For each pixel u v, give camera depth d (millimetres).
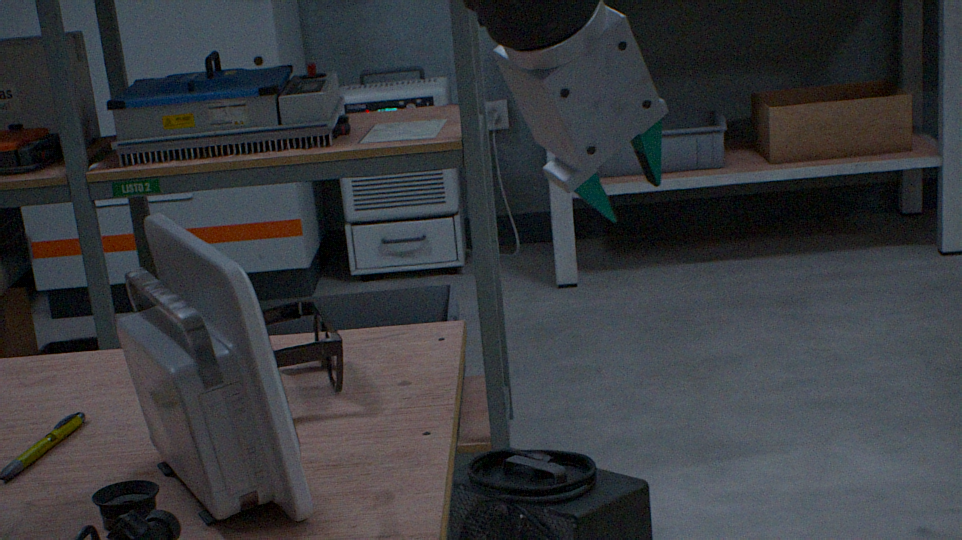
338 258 5290
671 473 3298
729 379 3813
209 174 3093
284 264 4783
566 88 1072
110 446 1288
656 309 4417
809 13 4981
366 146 3081
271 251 4770
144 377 1162
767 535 2972
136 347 1146
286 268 4787
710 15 4990
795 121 4631
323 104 3095
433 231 4910
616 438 3516
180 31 4550
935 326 4046
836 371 3795
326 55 5060
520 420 3681
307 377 1410
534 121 1131
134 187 3104
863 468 3228
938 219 4653
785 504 3097
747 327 4185
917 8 4895
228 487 1087
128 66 4588
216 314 1091
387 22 5020
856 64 5032
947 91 4480
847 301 4319
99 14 3392
